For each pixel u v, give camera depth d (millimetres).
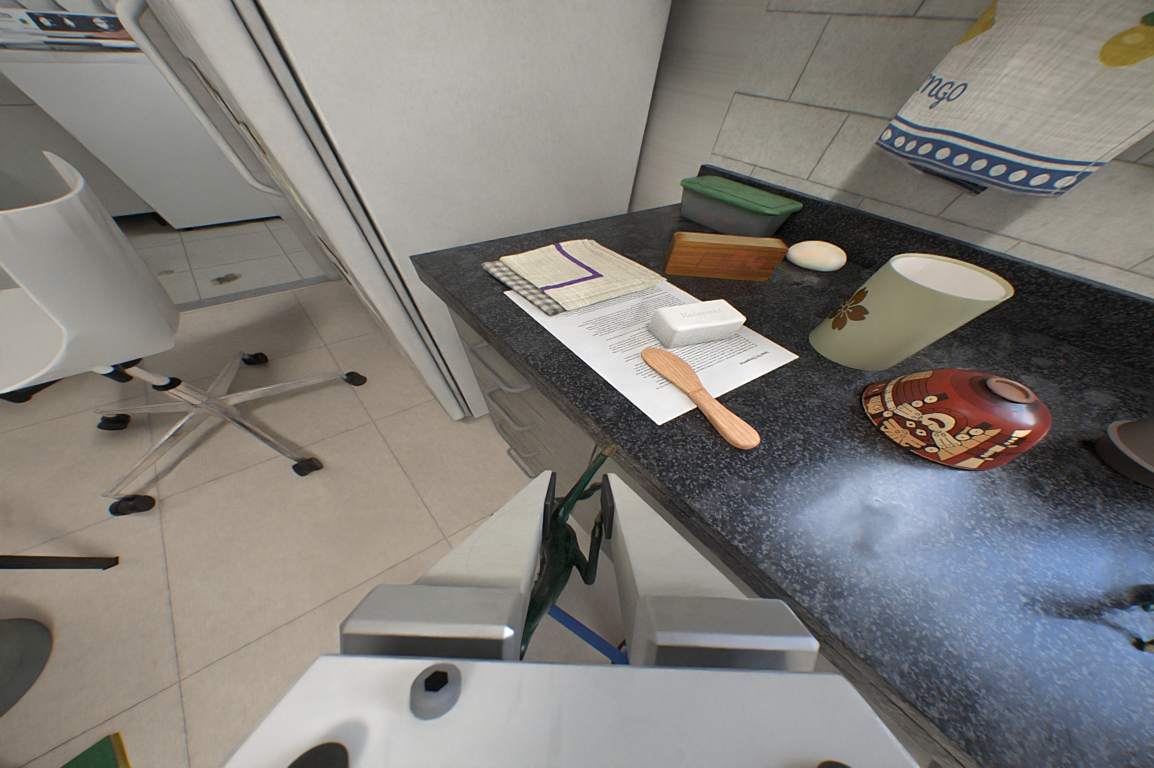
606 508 123
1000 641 209
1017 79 314
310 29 358
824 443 304
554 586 114
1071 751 177
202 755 685
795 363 376
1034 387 372
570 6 454
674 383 336
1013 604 223
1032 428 261
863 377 367
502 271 463
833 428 316
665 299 449
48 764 666
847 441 307
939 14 375
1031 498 278
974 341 425
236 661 785
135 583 875
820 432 312
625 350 374
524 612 81
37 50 1440
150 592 864
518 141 556
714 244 447
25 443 1119
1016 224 418
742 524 249
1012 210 415
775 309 449
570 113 563
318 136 434
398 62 411
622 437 296
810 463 289
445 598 62
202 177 1984
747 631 58
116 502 958
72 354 626
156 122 1744
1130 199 354
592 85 547
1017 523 262
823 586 224
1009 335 439
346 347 1518
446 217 594
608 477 143
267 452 1147
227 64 349
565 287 440
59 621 815
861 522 255
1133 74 281
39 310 821
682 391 336
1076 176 330
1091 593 231
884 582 228
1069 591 231
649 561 82
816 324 431
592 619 880
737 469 280
